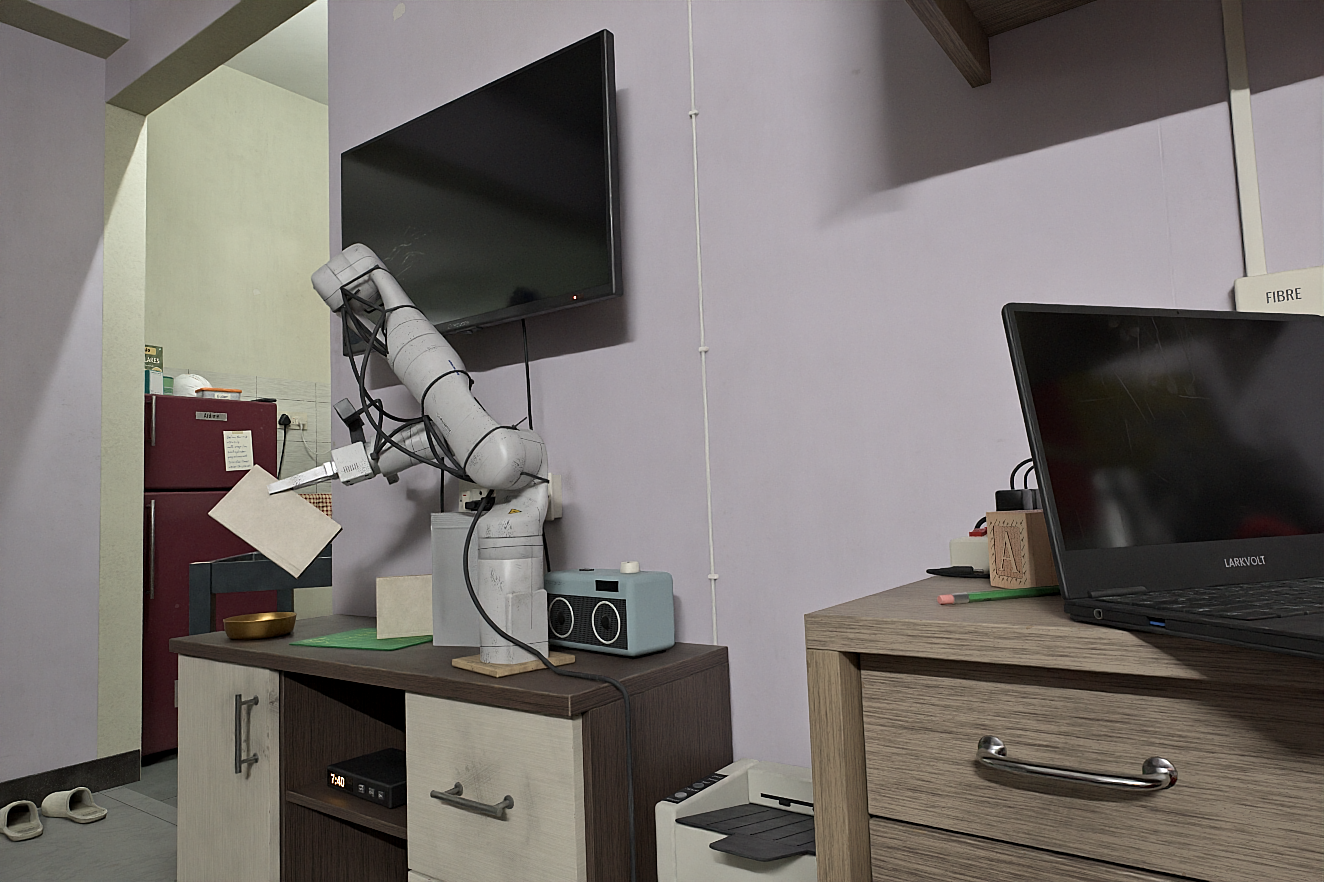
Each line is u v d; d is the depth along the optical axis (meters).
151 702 2.881
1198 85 0.949
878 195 1.170
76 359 2.667
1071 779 0.491
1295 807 0.455
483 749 1.085
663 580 1.228
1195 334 0.613
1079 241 1.016
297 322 4.079
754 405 1.275
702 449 1.328
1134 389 0.582
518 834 1.042
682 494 1.347
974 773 0.555
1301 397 0.627
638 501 1.400
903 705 0.585
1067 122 1.029
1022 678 0.539
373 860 1.515
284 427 3.957
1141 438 0.571
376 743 1.538
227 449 3.156
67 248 2.671
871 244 1.174
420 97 1.789
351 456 1.392
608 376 1.449
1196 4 0.953
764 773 1.134
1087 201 1.012
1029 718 0.536
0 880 1.991
